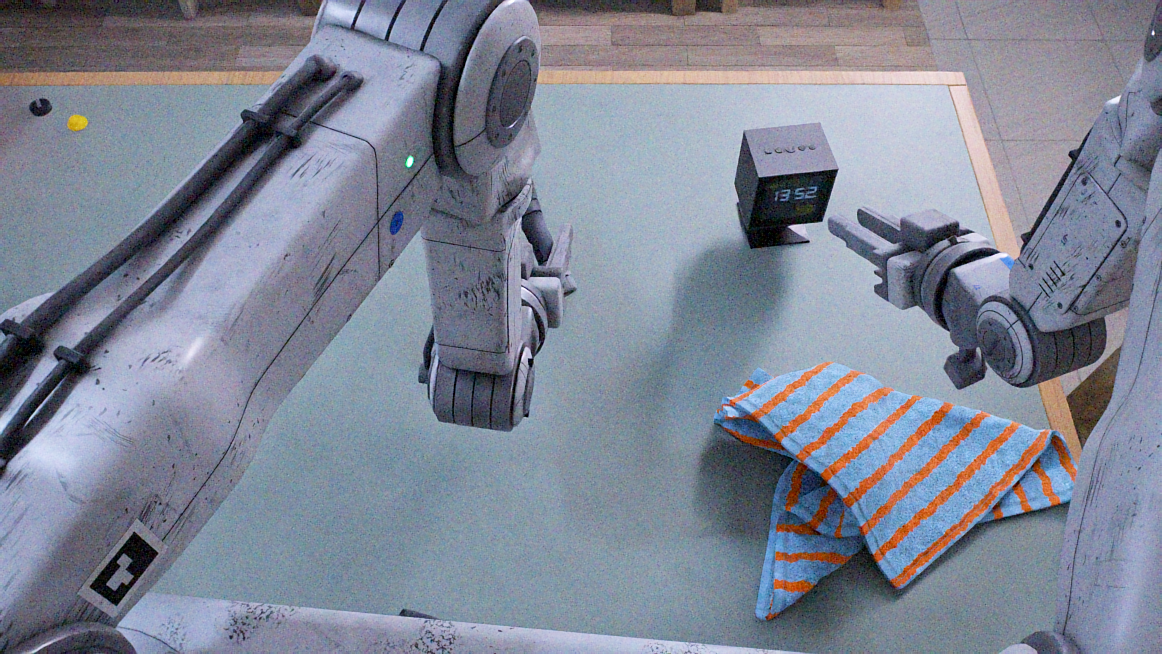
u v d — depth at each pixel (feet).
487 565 2.765
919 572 2.748
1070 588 1.001
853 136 3.711
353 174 1.242
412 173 1.387
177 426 1.019
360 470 2.926
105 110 3.763
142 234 1.129
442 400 2.239
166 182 3.558
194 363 1.044
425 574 2.749
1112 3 7.947
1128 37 7.715
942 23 7.782
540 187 3.556
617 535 2.818
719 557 2.783
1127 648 0.859
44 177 3.569
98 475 0.952
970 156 3.660
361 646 1.362
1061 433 3.011
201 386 1.050
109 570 0.997
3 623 0.894
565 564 2.769
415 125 1.343
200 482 1.097
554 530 2.825
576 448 2.972
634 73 3.896
